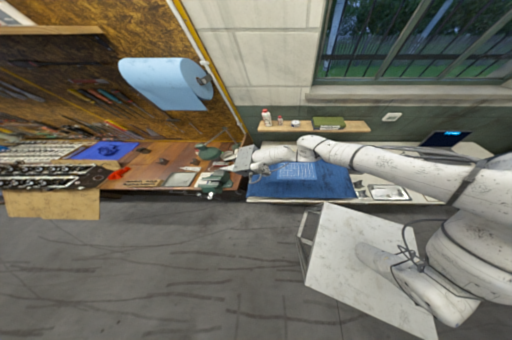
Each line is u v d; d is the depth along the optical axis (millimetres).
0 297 999
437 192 131
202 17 429
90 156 1037
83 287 1036
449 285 245
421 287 250
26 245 1238
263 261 1148
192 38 462
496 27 531
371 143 1117
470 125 937
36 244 1243
